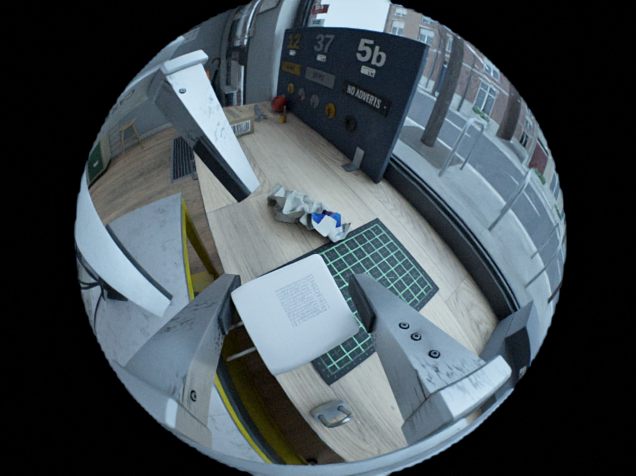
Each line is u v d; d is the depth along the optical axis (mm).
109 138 1183
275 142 627
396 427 220
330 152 632
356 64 411
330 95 555
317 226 392
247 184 78
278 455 378
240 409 440
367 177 581
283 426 613
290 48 588
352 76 446
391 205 526
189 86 55
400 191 561
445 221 462
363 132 518
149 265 338
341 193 520
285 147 615
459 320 357
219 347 59
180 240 389
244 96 1175
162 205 435
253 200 464
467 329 345
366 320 73
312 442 572
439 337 51
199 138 63
